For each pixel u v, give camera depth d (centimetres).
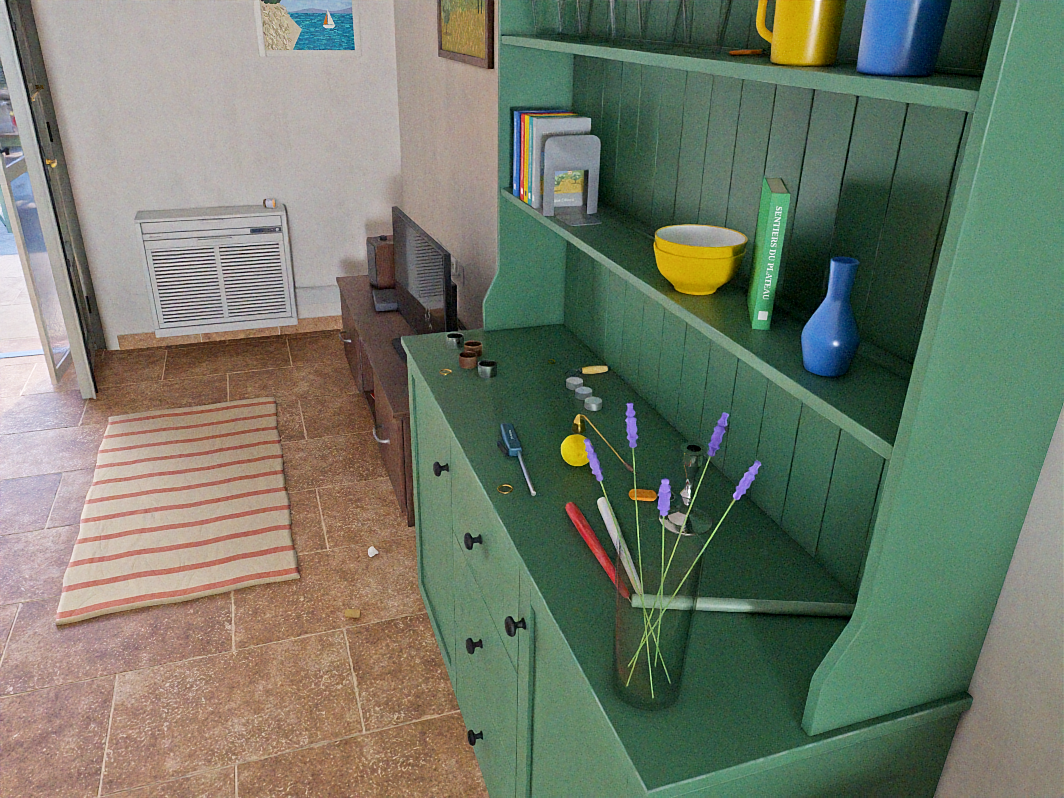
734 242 131.3
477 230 308.2
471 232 316.9
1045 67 68.5
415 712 213.6
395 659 230.8
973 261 74.9
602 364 199.6
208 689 219.6
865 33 84.3
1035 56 67.7
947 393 81.0
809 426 126.9
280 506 298.1
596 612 117.6
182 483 312.2
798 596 121.5
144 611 247.3
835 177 114.4
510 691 151.4
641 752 95.6
